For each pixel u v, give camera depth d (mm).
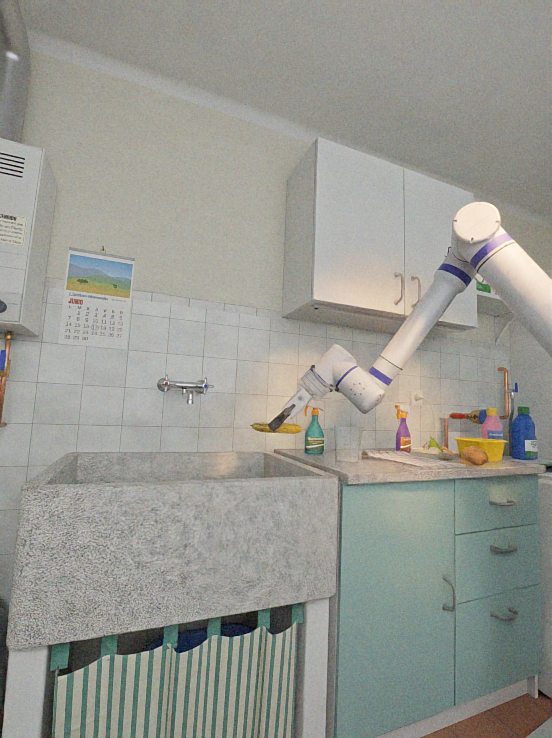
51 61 1383
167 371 1445
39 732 747
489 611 1229
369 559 1066
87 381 1332
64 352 1312
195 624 1397
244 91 1577
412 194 1606
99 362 1354
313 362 1700
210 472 1430
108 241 1406
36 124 1344
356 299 1437
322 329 1734
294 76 1494
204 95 1595
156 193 1494
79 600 756
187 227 1531
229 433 1517
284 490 953
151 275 1457
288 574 936
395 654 1071
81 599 757
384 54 1380
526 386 2124
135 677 825
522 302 916
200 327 1511
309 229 1441
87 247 1375
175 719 837
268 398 1598
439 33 1289
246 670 926
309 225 1444
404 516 1128
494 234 946
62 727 753
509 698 1295
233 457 1470
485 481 1275
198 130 1589
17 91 1196
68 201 1364
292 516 955
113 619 776
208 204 1576
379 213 1523
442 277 1135
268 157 1711
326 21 1268
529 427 1868
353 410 1759
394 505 1118
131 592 794
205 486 877
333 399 1722
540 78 1441
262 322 1620
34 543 735
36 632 722
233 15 1261
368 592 1055
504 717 1218
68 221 1358
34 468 1244
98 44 1381
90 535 775
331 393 1721
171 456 1379
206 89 1573
